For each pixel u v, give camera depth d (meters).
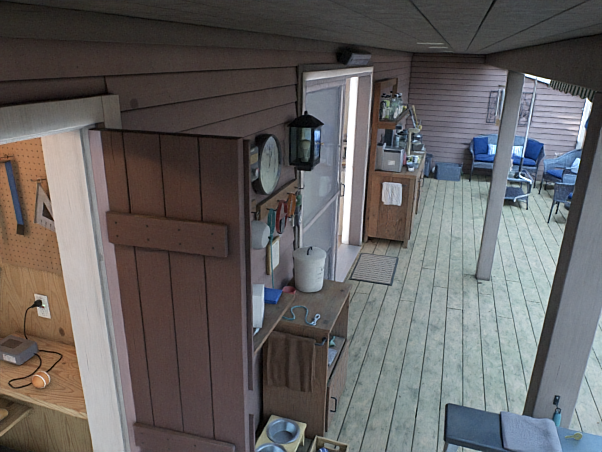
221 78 1.923
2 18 0.950
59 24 1.088
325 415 2.928
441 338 3.869
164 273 1.312
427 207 7.242
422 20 1.216
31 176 1.852
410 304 4.390
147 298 1.356
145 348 1.424
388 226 5.655
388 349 3.707
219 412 1.432
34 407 2.378
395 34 2.018
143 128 1.472
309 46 2.882
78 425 2.309
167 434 1.493
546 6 0.820
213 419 1.454
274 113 2.536
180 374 1.420
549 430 1.248
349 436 2.847
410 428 2.920
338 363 2.891
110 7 1.053
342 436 2.846
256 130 2.313
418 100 9.261
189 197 1.213
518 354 3.680
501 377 3.407
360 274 4.945
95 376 1.588
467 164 9.358
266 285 2.729
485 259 4.825
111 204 1.280
